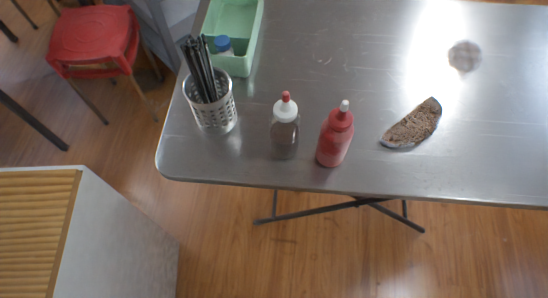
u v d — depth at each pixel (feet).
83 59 3.992
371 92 2.628
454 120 2.507
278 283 4.277
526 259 4.387
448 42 2.867
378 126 2.486
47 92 5.685
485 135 2.446
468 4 3.083
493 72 2.715
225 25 2.955
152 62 5.307
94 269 2.359
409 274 4.314
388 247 4.474
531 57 2.786
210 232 4.581
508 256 4.406
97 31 4.211
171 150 2.405
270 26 2.963
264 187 2.329
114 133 5.306
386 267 4.357
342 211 4.706
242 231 4.586
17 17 6.528
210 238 4.544
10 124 5.394
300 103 2.584
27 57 6.051
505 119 2.508
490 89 2.637
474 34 2.909
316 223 4.631
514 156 2.366
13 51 6.120
